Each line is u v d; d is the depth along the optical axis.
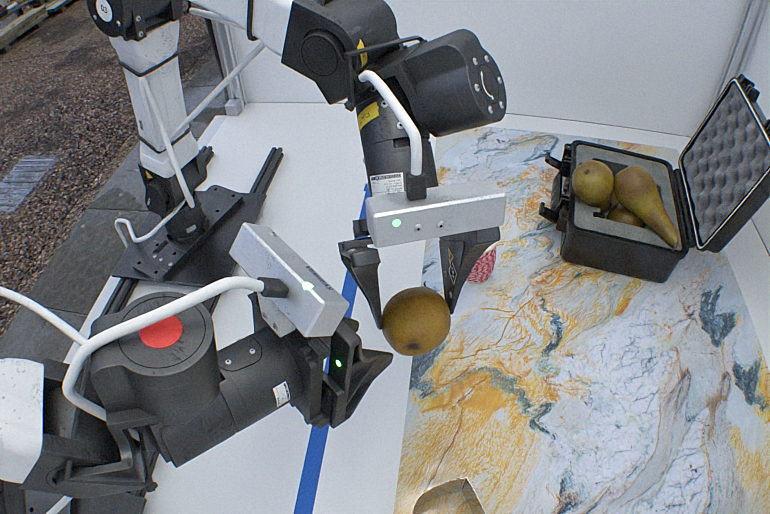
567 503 0.461
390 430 0.527
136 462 0.262
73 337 0.276
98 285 1.781
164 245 0.676
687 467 0.475
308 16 0.318
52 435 0.226
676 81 0.845
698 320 0.612
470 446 0.511
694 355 0.575
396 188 0.369
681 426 0.510
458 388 0.560
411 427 0.528
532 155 0.868
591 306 0.635
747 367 0.556
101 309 0.645
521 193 0.794
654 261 0.628
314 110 0.985
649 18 0.764
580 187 0.640
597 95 0.904
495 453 0.504
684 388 0.544
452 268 0.424
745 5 0.693
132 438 0.269
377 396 0.556
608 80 0.875
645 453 0.492
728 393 0.533
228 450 0.509
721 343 0.584
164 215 0.621
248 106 1.009
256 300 0.337
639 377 0.559
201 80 2.951
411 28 0.858
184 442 0.272
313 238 0.731
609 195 0.644
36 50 3.845
